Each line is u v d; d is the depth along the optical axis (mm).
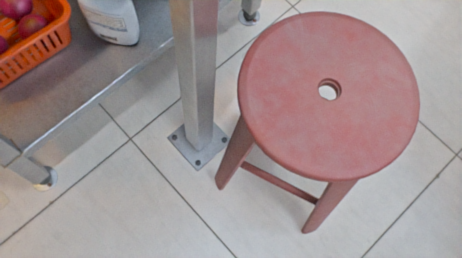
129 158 1133
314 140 694
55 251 1051
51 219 1075
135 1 1033
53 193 1096
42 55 952
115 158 1132
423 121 1201
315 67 738
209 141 1138
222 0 1046
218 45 1253
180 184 1117
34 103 939
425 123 1199
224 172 1000
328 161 683
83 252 1053
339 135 699
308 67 737
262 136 693
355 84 731
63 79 960
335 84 738
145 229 1076
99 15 891
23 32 935
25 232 1062
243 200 1110
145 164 1130
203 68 736
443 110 1215
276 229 1089
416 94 729
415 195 1132
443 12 1321
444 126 1199
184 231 1079
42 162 1121
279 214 1102
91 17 909
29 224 1069
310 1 1315
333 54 747
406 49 1274
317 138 695
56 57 976
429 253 1085
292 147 688
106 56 982
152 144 1148
